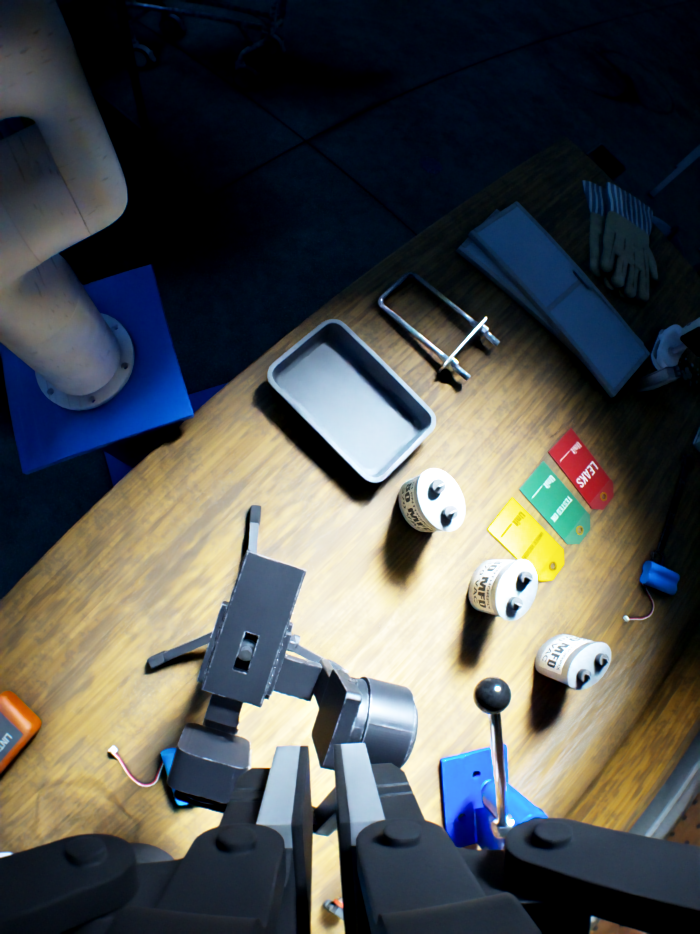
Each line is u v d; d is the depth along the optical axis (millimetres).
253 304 1542
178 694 505
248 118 1672
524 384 662
